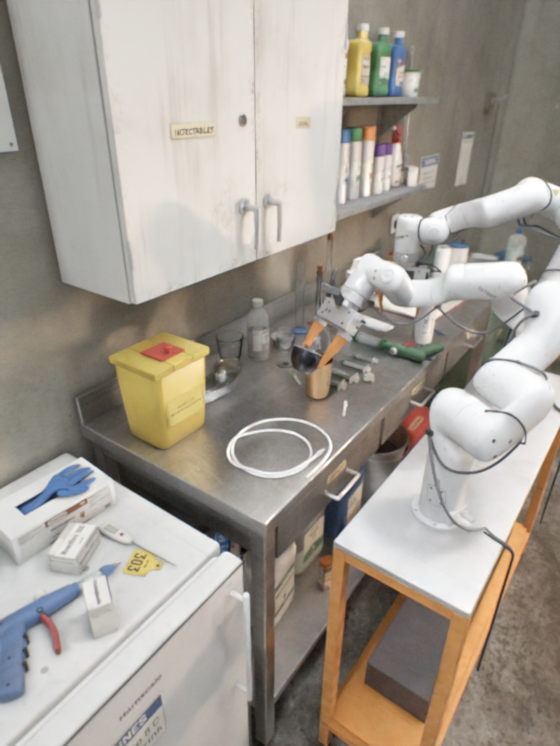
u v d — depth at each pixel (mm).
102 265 1068
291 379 1552
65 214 1074
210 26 1011
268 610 1205
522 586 1988
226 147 1139
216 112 1086
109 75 868
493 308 1232
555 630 1827
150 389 1152
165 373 1143
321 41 1307
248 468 1166
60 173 1032
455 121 2884
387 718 1424
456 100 2809
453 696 1478
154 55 928
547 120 3431
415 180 2229
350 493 1834
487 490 1263
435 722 1145
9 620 864
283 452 1240
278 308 1923
